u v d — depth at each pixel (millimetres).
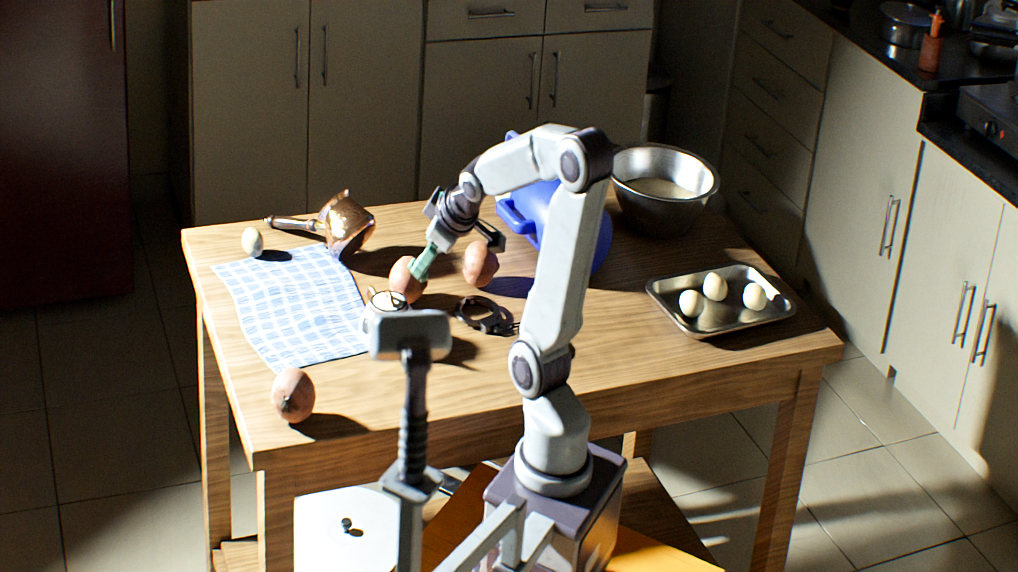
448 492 3434
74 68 3704
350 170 4343
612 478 2003
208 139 4100
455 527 2235
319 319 2377
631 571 2183
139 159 4582
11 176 3745
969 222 3632
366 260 2587
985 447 3636
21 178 3760
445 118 4412
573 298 1870
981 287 3605
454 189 2037
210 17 3953
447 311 2459
